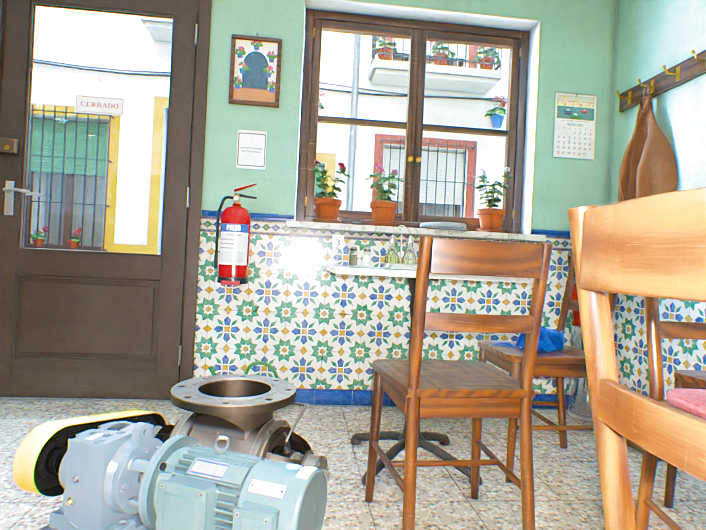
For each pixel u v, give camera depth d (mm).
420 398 1252
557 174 2788
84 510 1098
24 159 2490
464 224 2605
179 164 2566
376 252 2678
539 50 2778
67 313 2512
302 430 2223
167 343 2558
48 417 2233
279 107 2624
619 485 541
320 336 2645
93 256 2521
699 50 2211
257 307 2610
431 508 1564
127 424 1219
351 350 2663
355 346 2665
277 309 2621
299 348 2633
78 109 2525
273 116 2620
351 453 1983
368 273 1562
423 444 1881
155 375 2552
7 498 1499
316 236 2644
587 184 2807
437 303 2713
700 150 2179
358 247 2667
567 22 2796
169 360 2559
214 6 2589
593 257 505
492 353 2018
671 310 2302
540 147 2777
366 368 2671
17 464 1153
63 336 2510
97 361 2522
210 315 2585
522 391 1288
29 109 2513
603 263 482
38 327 2497
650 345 1264
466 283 2731
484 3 2744
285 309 2626
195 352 2576
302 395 2625
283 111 2626
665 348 2328
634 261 433
